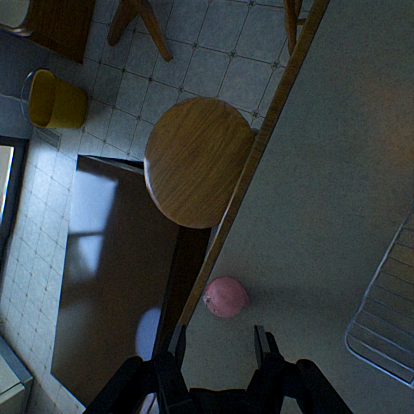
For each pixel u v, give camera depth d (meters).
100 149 1.696
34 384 2.305
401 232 0.211
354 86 0.234
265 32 1.150
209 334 0.325
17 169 2.114
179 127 0.661
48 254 2.060
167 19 1.386
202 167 0.641
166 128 0.678
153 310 0.989
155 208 0.950
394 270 0.229
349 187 0.241
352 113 0.236
